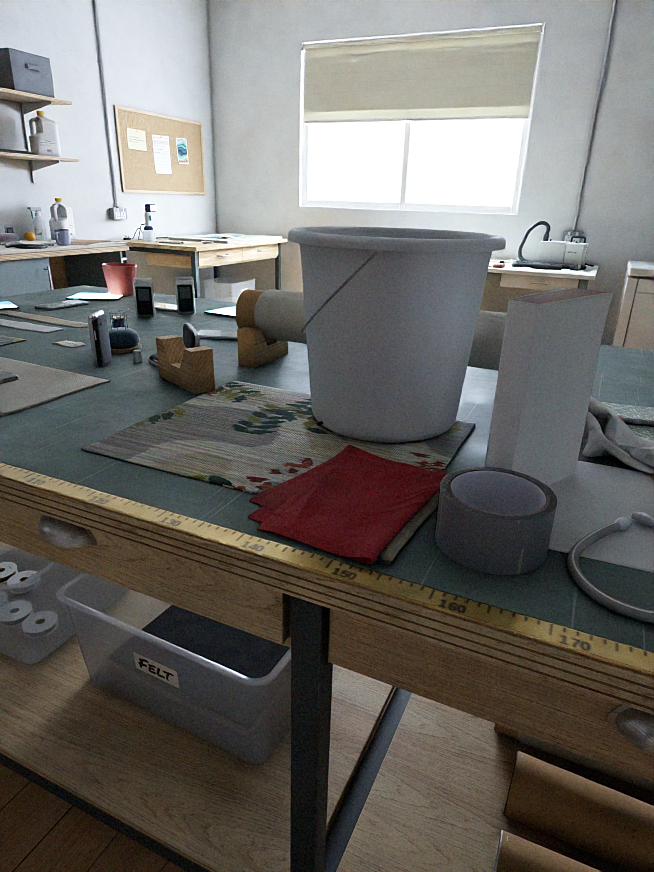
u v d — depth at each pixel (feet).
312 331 2.637
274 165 17.727
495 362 3.230
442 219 16.203
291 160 17.449
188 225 17.984
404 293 2.324
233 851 3.128
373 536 1.867
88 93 13.849
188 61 16.660
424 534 1.967
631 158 13.910
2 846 3.793
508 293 16.135
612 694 1.465
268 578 1.838
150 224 15.147
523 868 2.776
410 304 2.346
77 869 3.679
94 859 3.737
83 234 14.480
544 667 1.522
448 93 15.139
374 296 2.345
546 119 14.366
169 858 3.231
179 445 2.580
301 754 2.430
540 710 1.848
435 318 2.400
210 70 17.555
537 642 1.512
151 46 15.324
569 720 1.815
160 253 14.907
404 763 3.649
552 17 13.626
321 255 2.404
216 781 3.498
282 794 3.435
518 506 1.987
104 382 3.412
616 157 14.029
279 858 3.102
